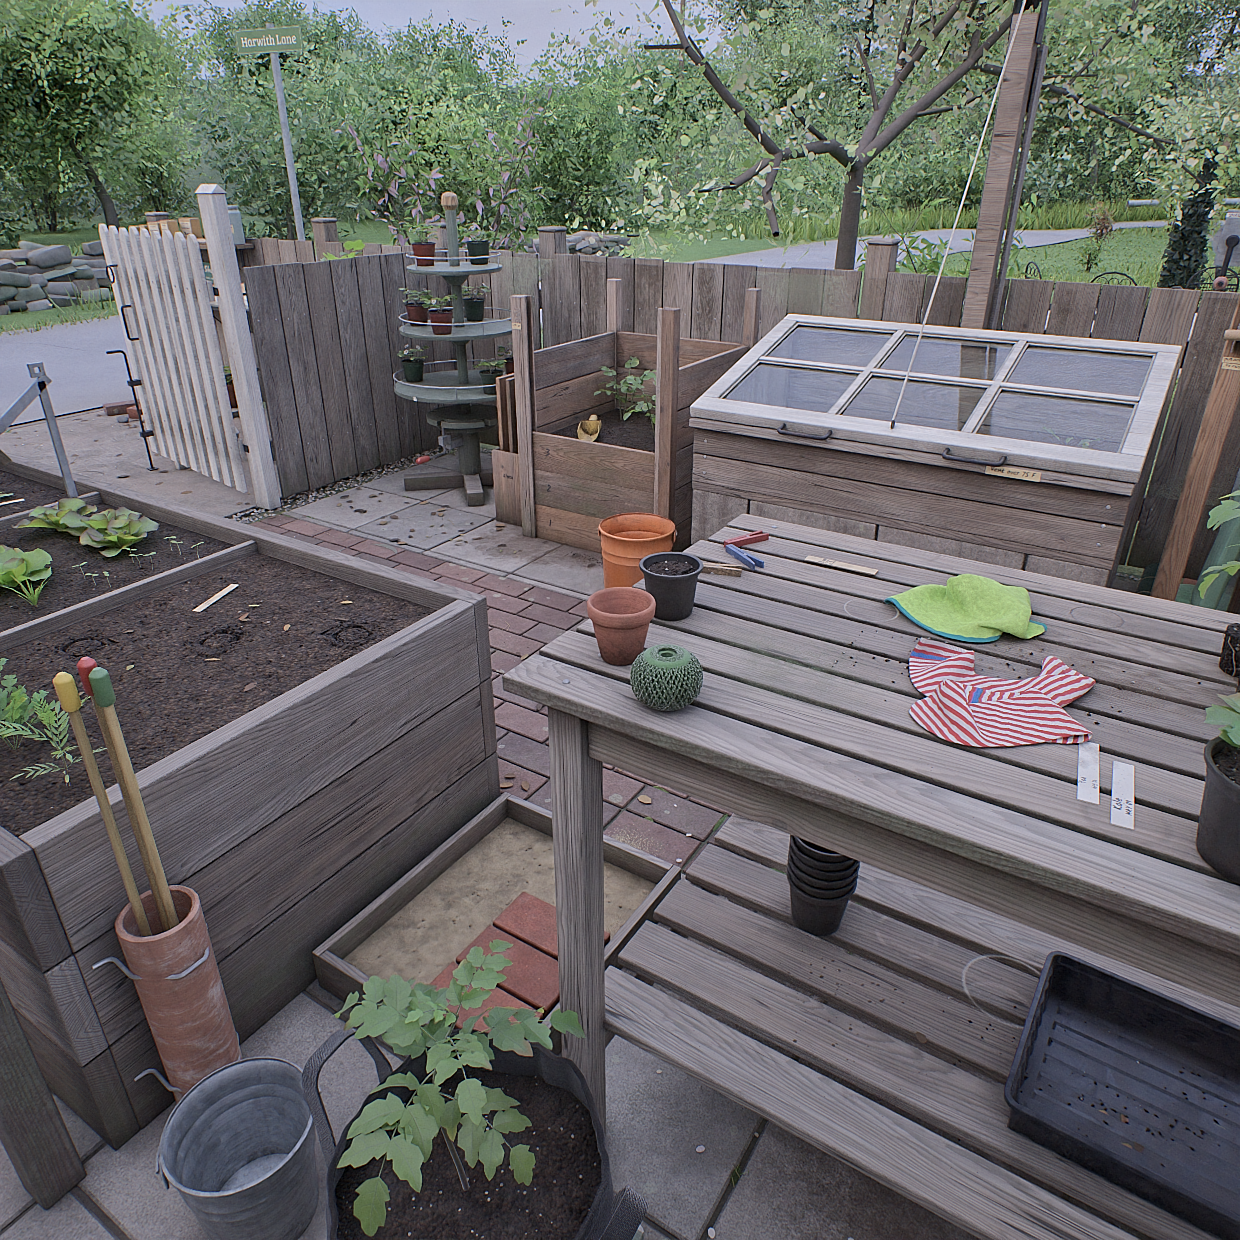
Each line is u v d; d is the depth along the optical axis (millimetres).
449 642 1672
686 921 1370
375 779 1594
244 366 3516
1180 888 682
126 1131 1318
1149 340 2856
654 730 878
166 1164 1115
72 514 2076
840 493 2554
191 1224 1222
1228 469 2872
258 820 1384
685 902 1405
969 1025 1203
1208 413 2223
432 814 1758
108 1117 1284
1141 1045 1174
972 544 2405
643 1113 1364
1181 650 1019
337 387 3904
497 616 2885
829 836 846
